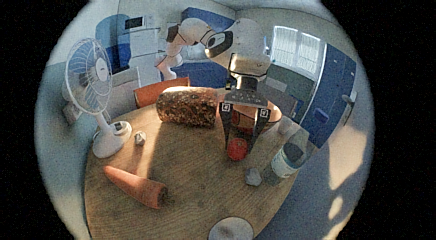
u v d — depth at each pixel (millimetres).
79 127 217
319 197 106
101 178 180
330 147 182
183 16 1148
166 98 339
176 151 295
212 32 305
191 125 393
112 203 139
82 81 159
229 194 201
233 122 347
